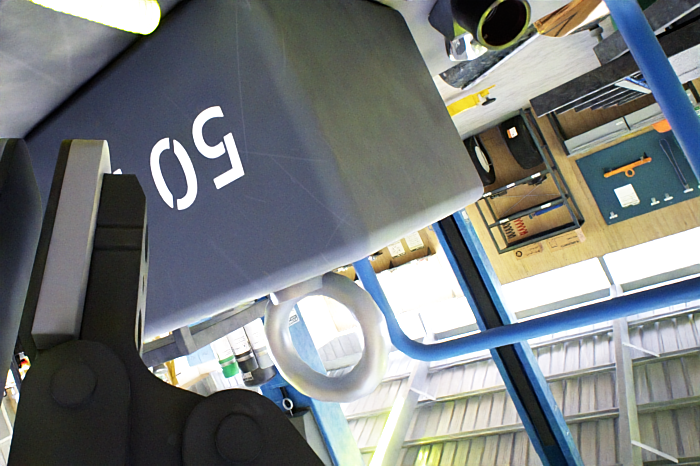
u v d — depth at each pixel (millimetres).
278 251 283
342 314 11488
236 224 295
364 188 276
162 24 308
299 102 268
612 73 2855
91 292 81
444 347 879
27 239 101
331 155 267
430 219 328
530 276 9400
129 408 68
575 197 8885
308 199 269
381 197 286
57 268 79
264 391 2961
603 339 8305
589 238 8850
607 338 8277
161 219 325
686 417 6379
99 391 67
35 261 79
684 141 673
